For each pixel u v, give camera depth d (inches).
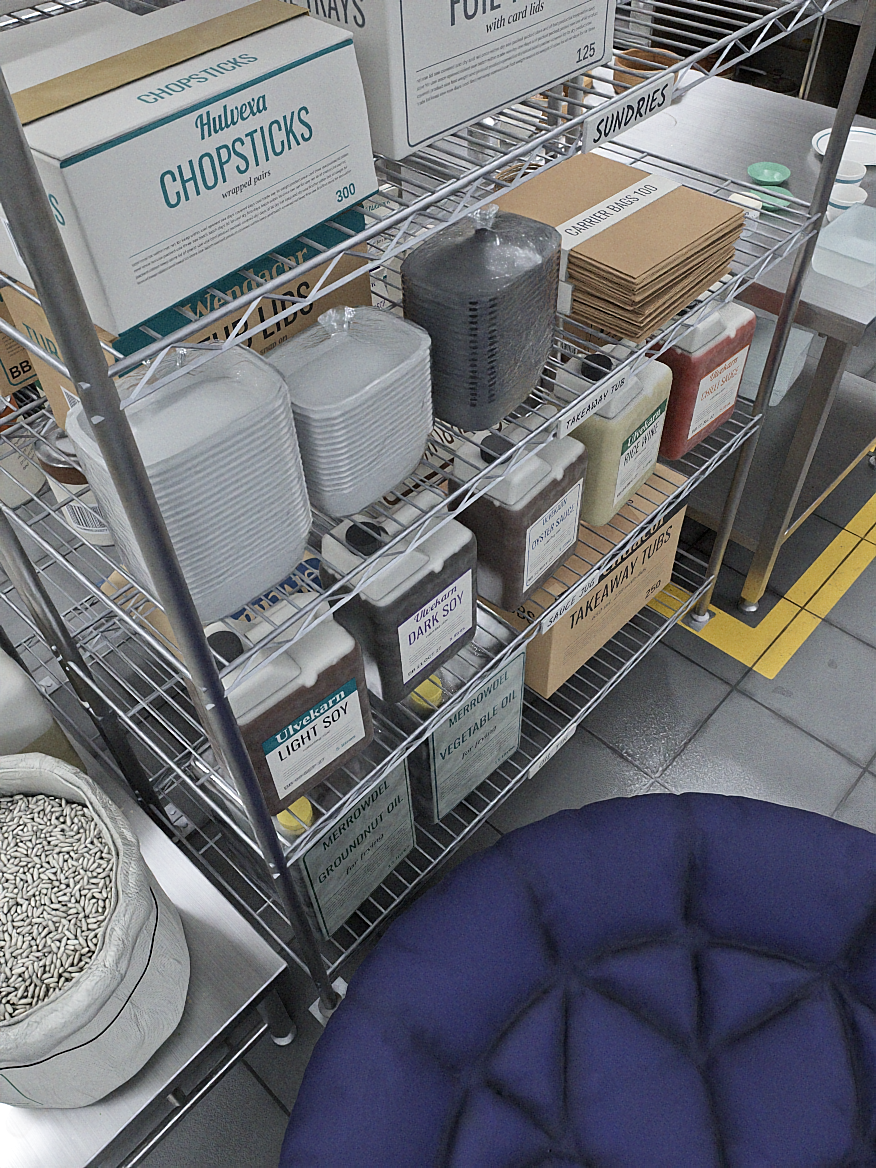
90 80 23.25
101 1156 46.05
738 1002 54.16
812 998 54.44
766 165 72.21
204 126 23.00
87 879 44.62
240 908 66.90
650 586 74.93
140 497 26.07
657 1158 50.39
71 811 47.23
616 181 50.16
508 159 30.63
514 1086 51.99
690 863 55.95
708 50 36.35
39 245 20.24
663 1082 52.35
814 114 79.73
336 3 28.17
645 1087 52.01
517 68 32.06
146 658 82.43
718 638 81.69
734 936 55.62
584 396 43.54
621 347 52.92
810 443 67.95
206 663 32.17
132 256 23.19
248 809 40.06
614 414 51.51
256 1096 58.71
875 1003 53.10
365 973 51.06
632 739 75.15
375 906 66.65
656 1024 55.08
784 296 59.05
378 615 43.71
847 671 78.86
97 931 42.96
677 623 82.98
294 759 43.22
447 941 51.67
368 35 28.03
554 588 62.80
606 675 79.46
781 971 54.43
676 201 48.42
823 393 64.79
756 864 54.55
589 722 76.37
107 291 23.17
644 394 53.35
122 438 24.52
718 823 55.85
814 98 126.13
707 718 76.23
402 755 49.21
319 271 40.42
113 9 32.40
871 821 69.68
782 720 75.85
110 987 39.57
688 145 76.56
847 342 60.20
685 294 47.23
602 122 33.01
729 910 55.02
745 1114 51.71
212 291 25.50
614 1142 50.98
